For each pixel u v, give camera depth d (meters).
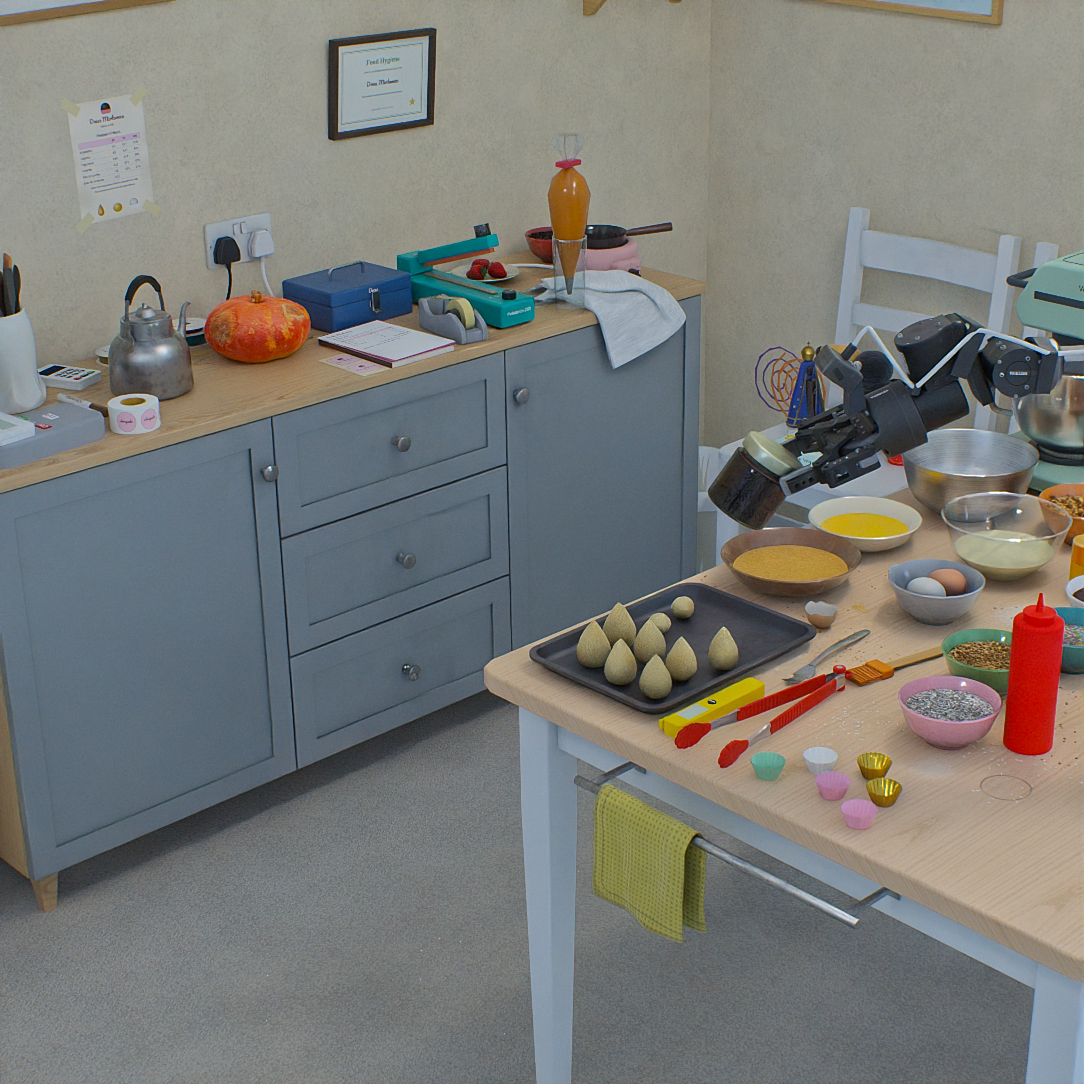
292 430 3.304
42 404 3.266
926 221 4.092
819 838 2.071
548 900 2.540
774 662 2.445
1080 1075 1.960
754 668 2.424
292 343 3.438
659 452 3.973
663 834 2.188
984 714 2.223
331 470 3.393
